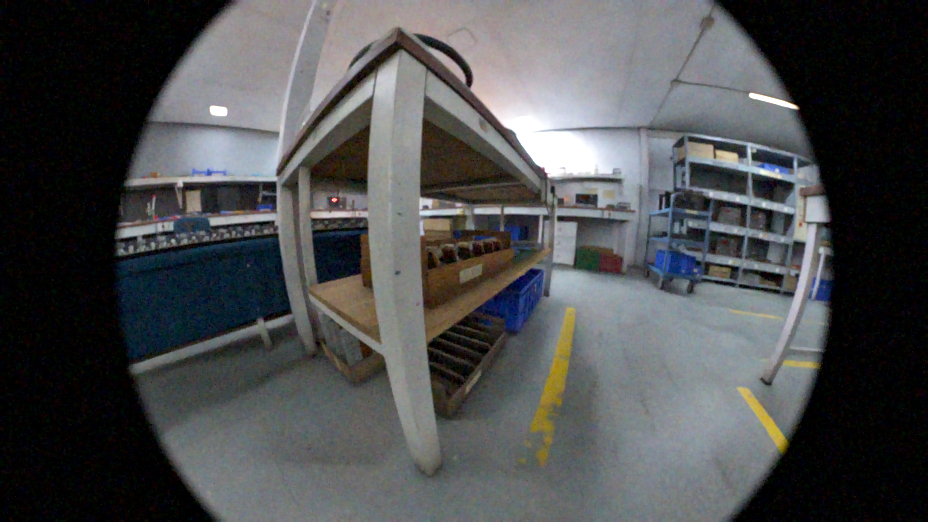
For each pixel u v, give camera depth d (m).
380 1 0.696
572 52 1.194
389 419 0.449
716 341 0.636
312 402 0.442
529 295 1.078
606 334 0.884
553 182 3.140
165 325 0.241
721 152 1.359
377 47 0.148
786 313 0.636
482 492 0.277
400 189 0.195
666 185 2.202
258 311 0.572
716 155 1.418
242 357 0.521
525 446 0.384
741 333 0.627
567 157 2.924
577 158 2.845
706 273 1.817
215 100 0.893
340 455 0.313
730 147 1.289
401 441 0.387
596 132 2.578
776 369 0.255
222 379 0.379
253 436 0.265
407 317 0.229
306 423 0.368
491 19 0.954
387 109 0.169
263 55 0.760
